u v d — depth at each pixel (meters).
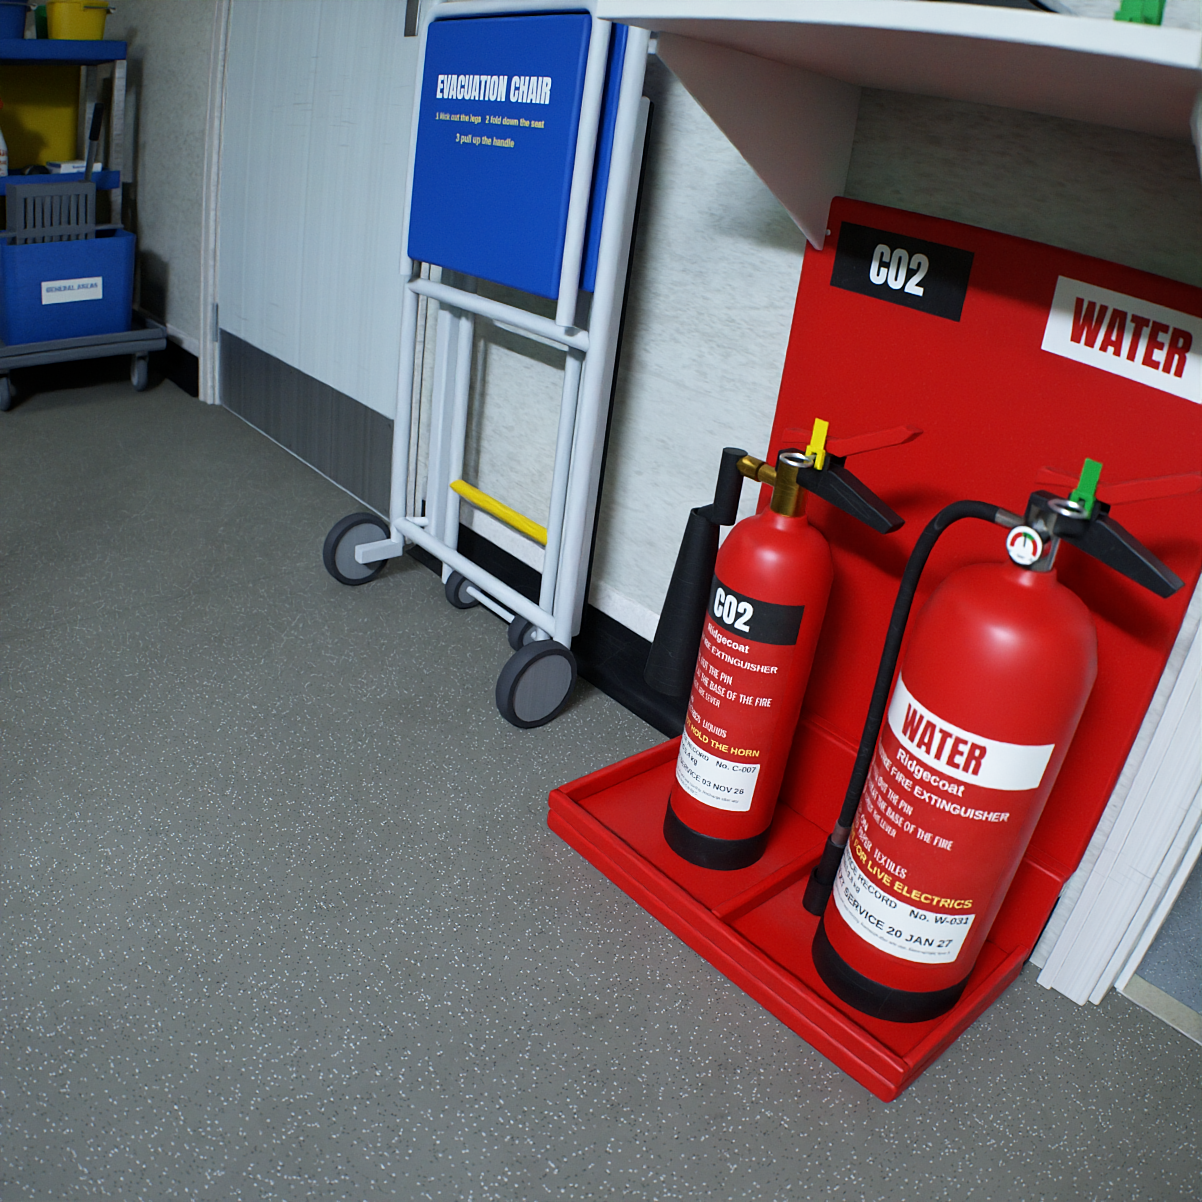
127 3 2.548
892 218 0.933
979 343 0.898
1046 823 0.951
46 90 2.547
